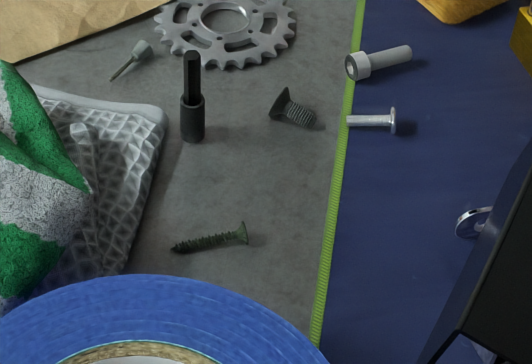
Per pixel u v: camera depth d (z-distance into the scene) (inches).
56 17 18.88
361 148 16.92
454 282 15.08
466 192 16.36
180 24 18.72
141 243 15.36
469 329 10.60
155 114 16.63
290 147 16.92
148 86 17.79
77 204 13.62
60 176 13.75
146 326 12.06
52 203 13.39
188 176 16.36
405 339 14.33
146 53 18.07
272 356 11.85
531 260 11.37
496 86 18.21
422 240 15.61
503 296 10.97
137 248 15.29
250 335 12.04
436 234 15.71
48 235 13.36
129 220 15.23
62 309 12.16
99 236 14.91
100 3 19.20
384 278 15.07
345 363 14.00
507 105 17.87
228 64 18.16
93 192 14.01
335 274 15.08
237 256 15.28
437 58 18.65
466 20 19.51
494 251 11.36
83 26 18.67
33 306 12.16
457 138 17.21
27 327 11.95
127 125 16.38
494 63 18.66
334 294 14.82
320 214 15.94
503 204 13.07
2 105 15.04
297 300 14.78
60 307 12.18
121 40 18.63
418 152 16.93
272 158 16.73
